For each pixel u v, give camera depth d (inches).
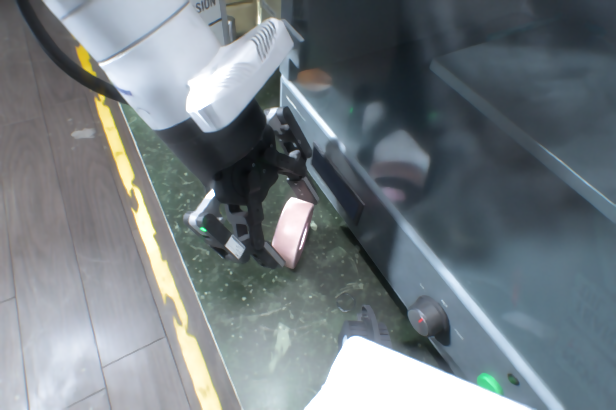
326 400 6.05
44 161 55.06
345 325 12.01
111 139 58.78
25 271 44.73
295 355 12.81
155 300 43.93
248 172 10.85
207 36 8.63
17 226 48.26
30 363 38.82
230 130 9.38
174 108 8.60
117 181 53.97
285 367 12.55
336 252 15.39
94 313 42.44
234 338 12.98
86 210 50.59
